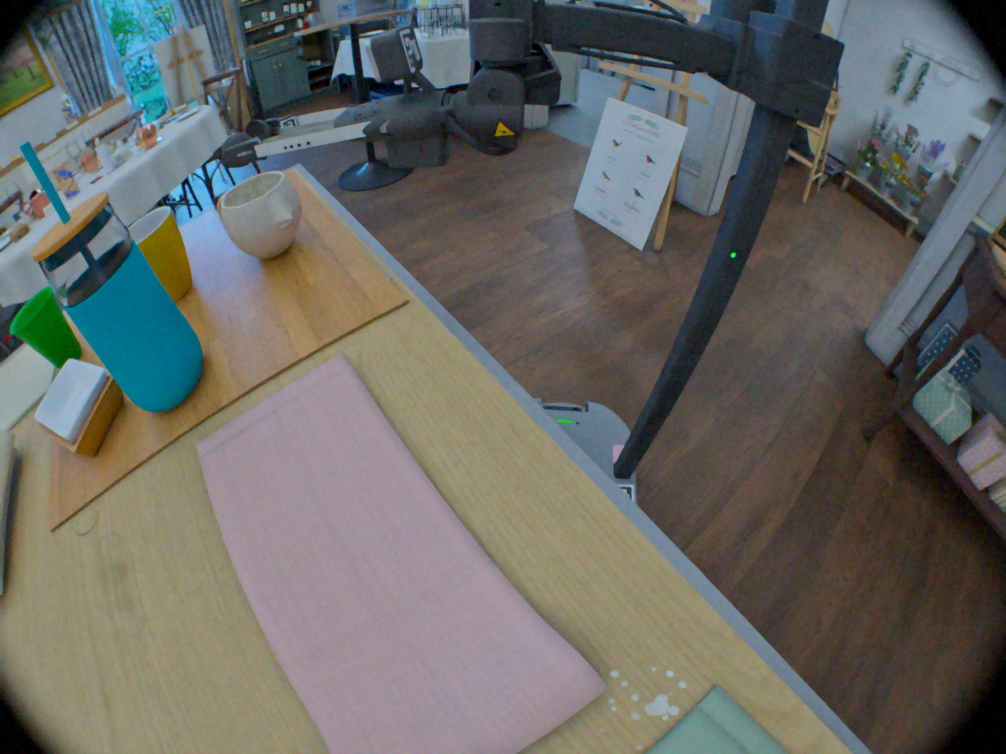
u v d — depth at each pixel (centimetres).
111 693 14.6
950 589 66.9
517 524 26.2
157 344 25.8
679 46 26.9
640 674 19.5
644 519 26.0
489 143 32.2
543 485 27.9
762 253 174.6
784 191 229.5
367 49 24.3
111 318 21.0
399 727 16.5
